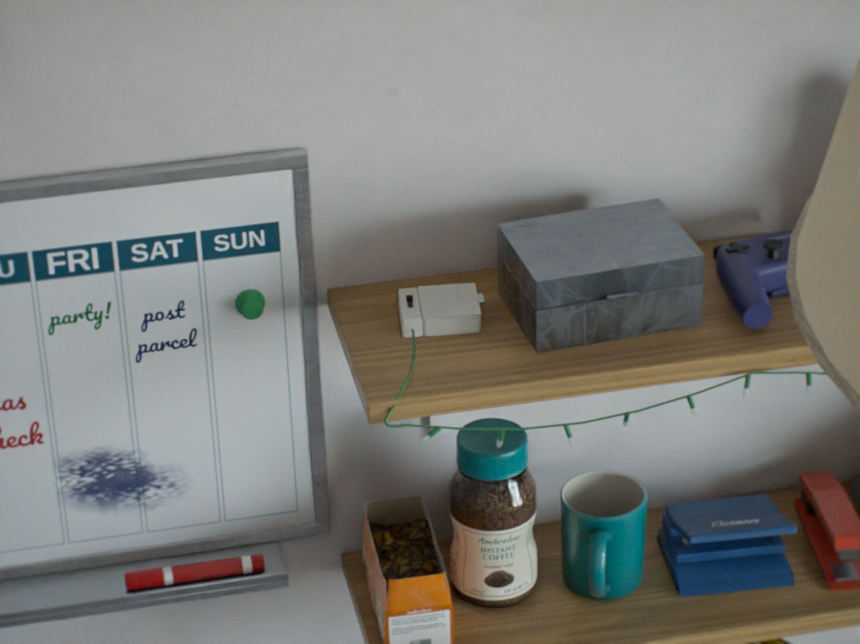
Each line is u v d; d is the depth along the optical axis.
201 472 2.154
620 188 2.109
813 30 2.070
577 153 2.083
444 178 2.068
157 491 2.155
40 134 1.969
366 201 2.063
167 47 1.954
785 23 2.061
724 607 2.149
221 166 2.002
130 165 2.000
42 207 1.990
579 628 2.128
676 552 2.179
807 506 2.252
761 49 2.069
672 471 2.278
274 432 2.149
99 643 2.240
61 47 1.935
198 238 2.035
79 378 2.079
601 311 1.983
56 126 1.968
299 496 2.189
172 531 2.180
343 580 2.262
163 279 2.048
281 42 1.972
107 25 1.933
